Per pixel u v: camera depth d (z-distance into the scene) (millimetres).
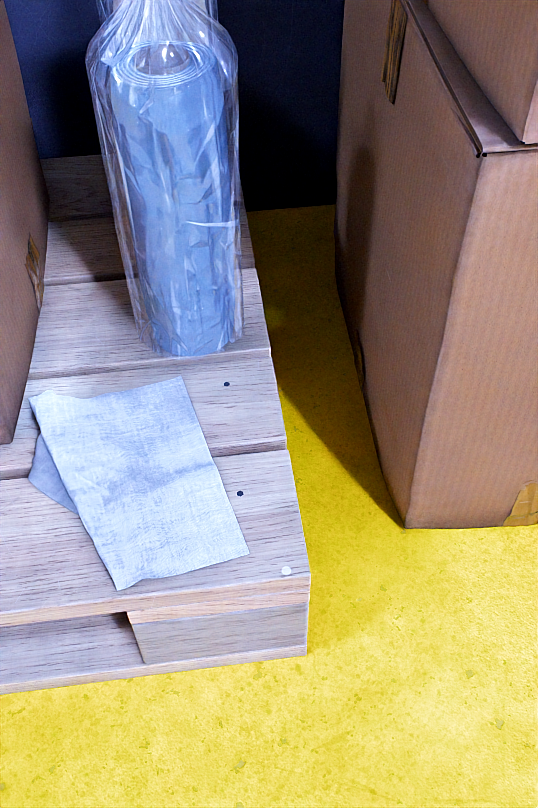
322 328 967
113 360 733
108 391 708
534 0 403
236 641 654
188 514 616
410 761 636
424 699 669
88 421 677
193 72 545
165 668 676
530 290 539
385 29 641
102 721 659
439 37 538
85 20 903
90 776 631
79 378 719
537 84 418
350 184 823
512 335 570
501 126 465
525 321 560
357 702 668
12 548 603
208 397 702
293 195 1115
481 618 717
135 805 617
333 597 731
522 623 713
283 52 960
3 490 638
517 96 438
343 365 926
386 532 777
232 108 1006
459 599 729
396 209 649
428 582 741
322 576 746
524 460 685
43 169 942
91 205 894
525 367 596
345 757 639
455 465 682
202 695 673
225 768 634
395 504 779
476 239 502
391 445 759
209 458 656
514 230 500
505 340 573
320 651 698
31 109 973
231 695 673
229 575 586
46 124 990
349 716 660
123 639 683
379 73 672
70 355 738
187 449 662
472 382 603
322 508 796
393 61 620
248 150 1053
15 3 879
